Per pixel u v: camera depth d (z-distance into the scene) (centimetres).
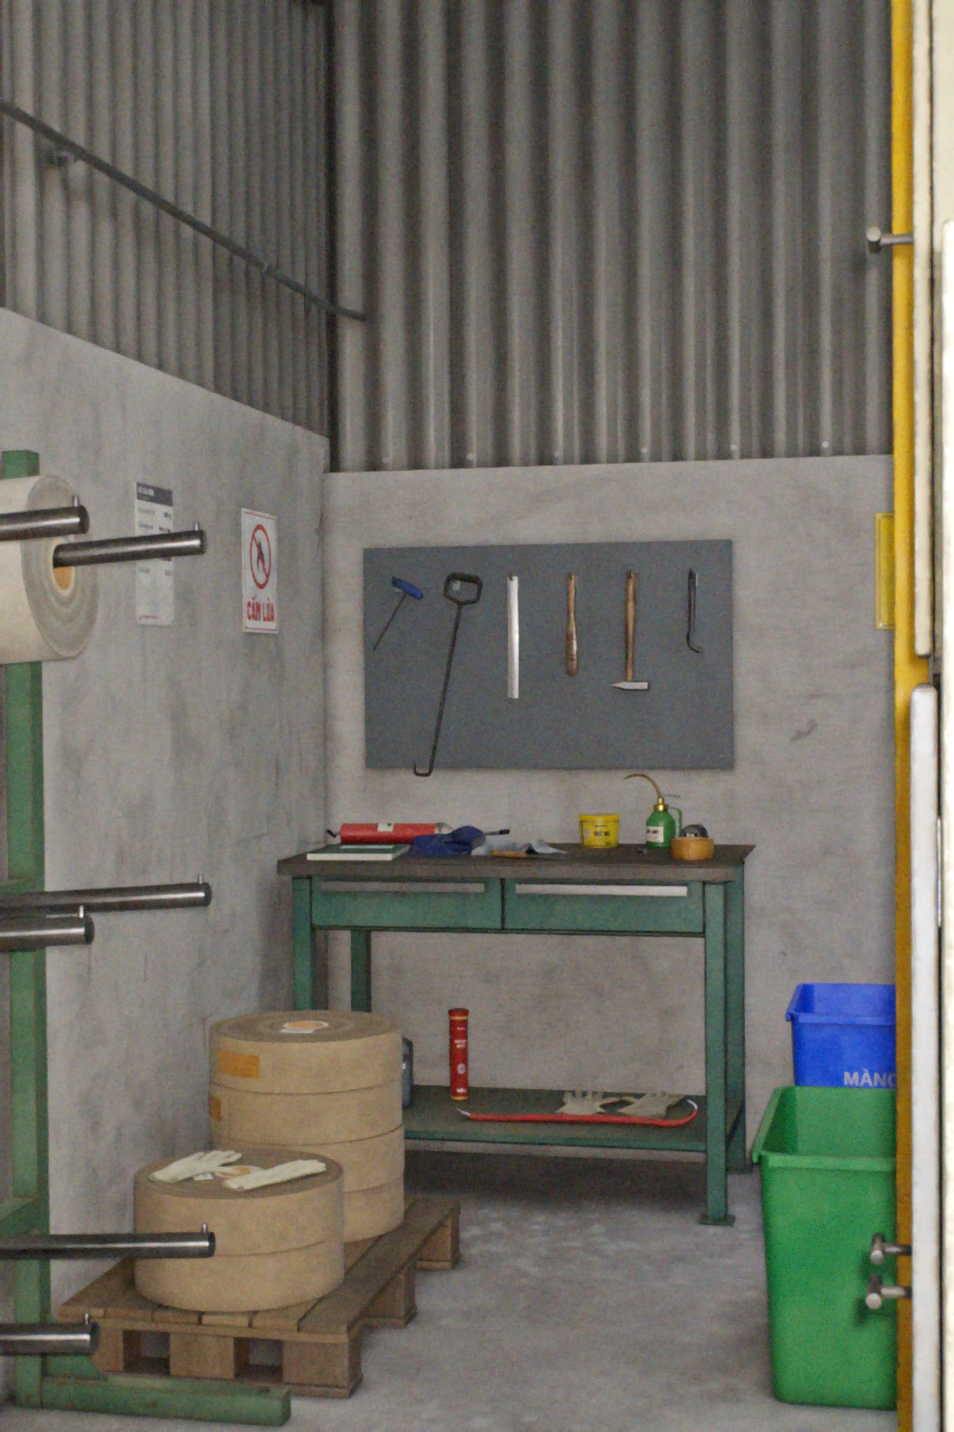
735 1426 345.4
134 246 421.6
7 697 355.2
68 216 394.7
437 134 551.9
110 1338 370.3
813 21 528.2
